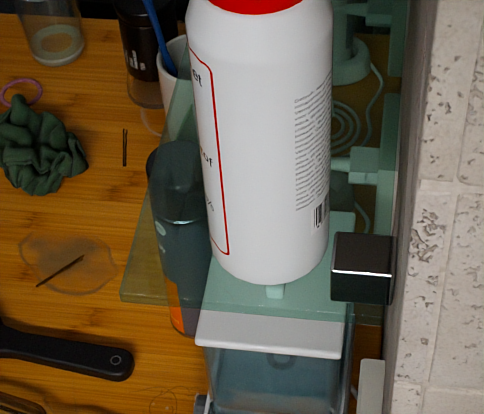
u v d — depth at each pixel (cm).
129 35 99.8
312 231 46.1
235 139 41.0
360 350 86.7
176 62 100.1
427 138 28.1
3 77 110.6
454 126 27.6
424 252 31.7
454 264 31.9
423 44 34.0
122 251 94.7
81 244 95.4
